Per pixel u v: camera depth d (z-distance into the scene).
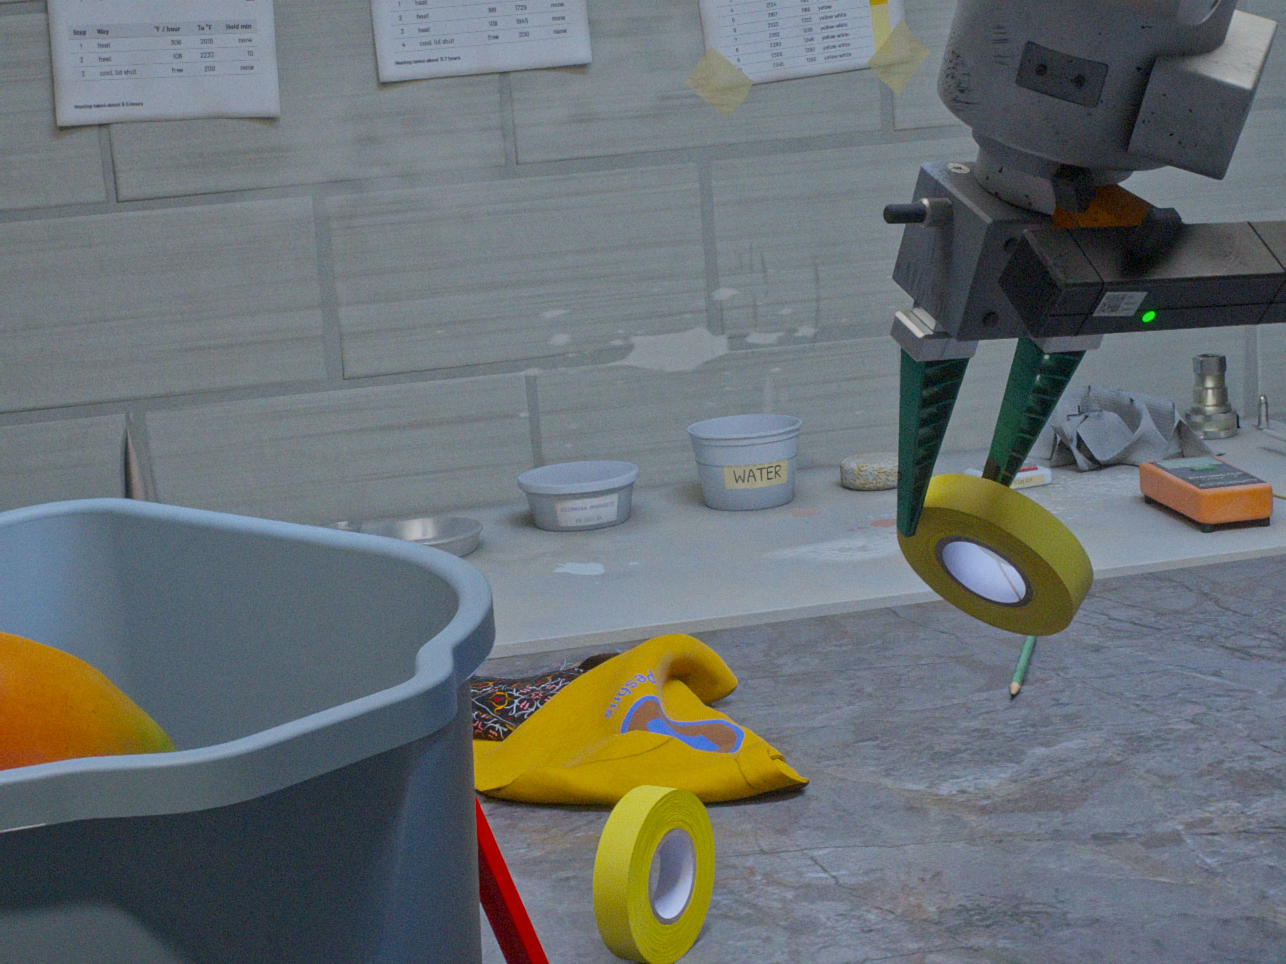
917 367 0.849
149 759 0.536
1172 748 1.274
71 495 2.181
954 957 1.011
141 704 0.886
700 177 2.242
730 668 1.514
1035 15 0.756
